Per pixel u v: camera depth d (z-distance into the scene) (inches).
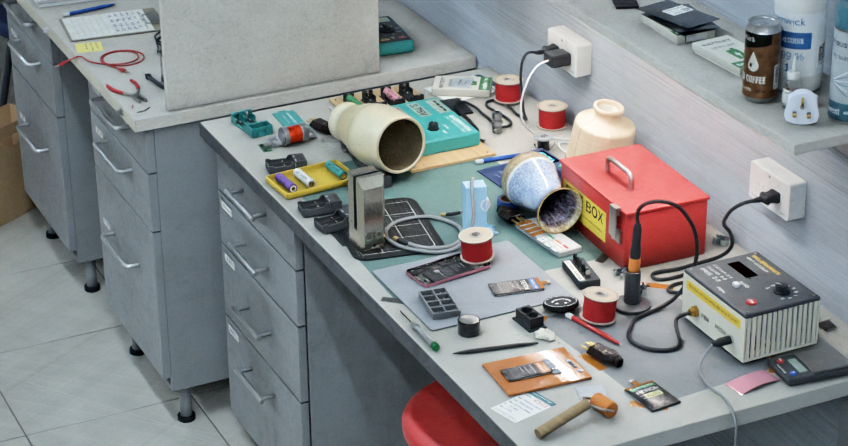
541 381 134.54
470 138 167.81
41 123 209.53
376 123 161.04
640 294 145.29
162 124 175.76
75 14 197.73
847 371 134.98
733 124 149.96
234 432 188.38
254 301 173.78
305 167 164.37
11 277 216.31
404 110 172.08
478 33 185.71
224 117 178.52
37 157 214.13
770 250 148.79
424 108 172.41
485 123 173.04
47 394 194.81
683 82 137.95
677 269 148.52
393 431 173.11
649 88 159.93
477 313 143.08
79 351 202.09
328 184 161.38
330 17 179.26
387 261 150.60
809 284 145.06
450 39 190.59
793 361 135.77
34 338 204.54
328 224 155.28
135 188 182.10
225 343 187.60
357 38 181.24
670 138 158.53
